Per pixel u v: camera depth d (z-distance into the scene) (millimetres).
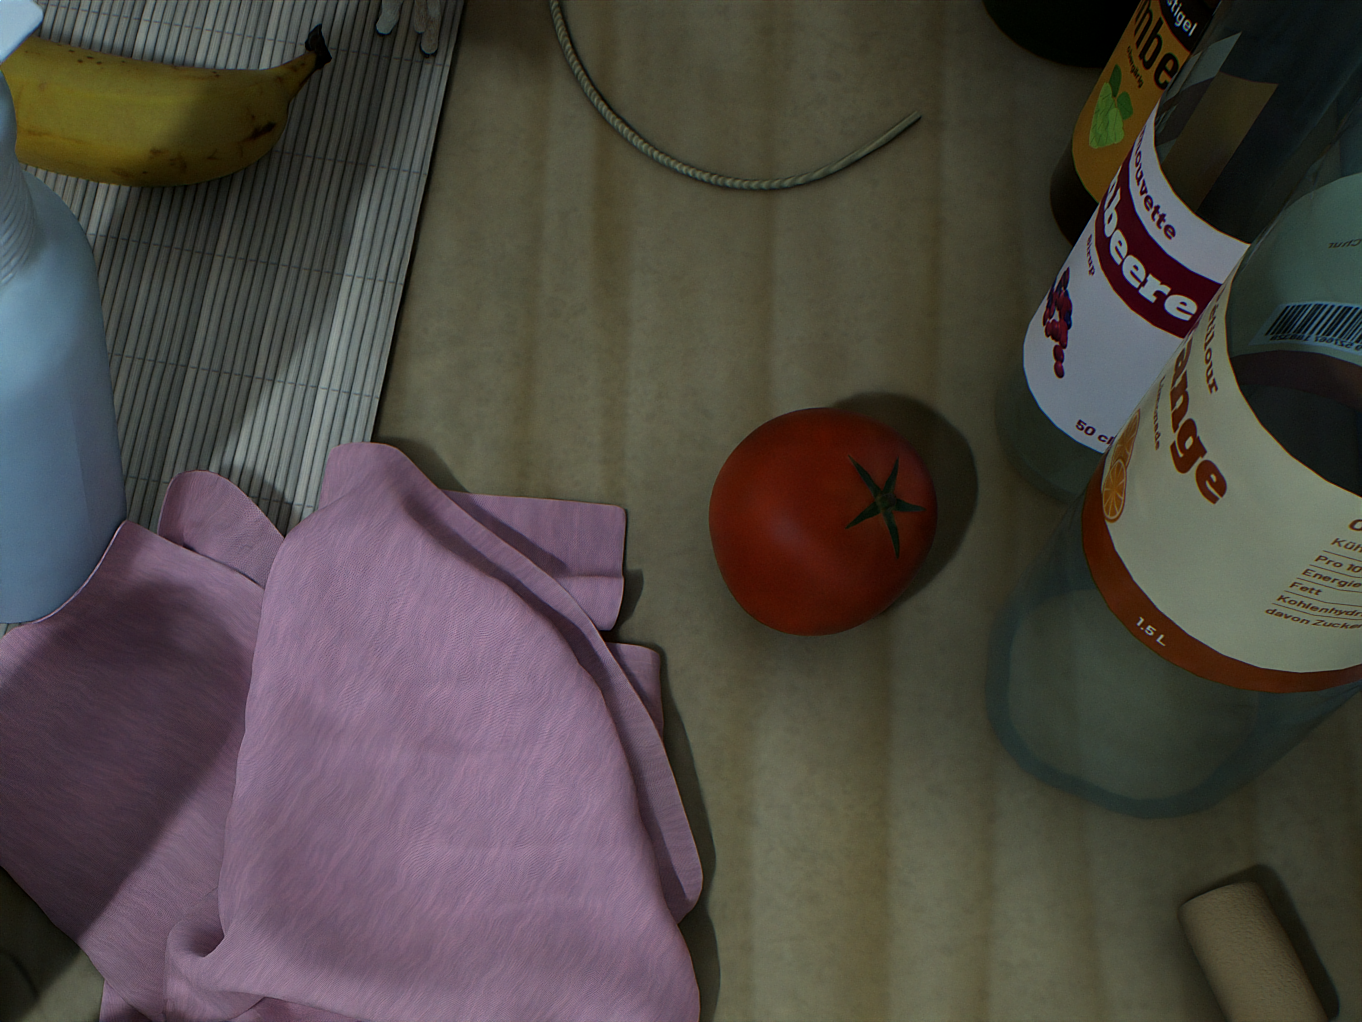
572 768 623
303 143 720
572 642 654
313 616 640
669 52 732
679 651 663
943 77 725
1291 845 637
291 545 644
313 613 641
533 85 730
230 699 642
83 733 649
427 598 642
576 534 675
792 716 655
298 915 597
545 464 685
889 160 716
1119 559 552
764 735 653
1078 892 634
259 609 650
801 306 700
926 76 726
